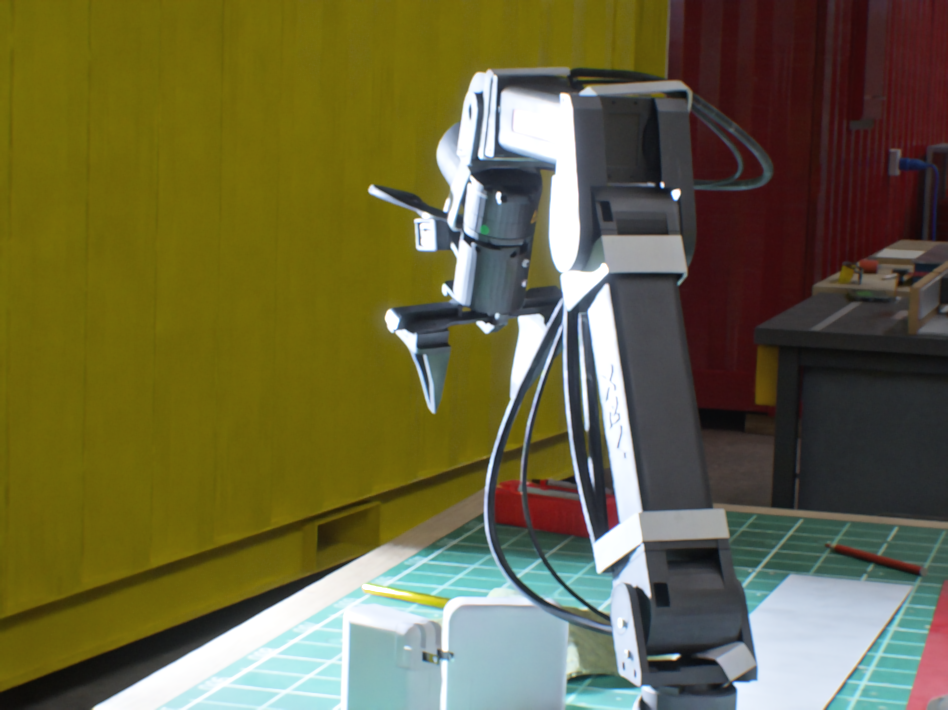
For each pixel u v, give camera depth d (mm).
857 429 4611
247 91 5644
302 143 5914
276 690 1795
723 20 9364
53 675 5417
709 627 1533
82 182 4989
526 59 7158
